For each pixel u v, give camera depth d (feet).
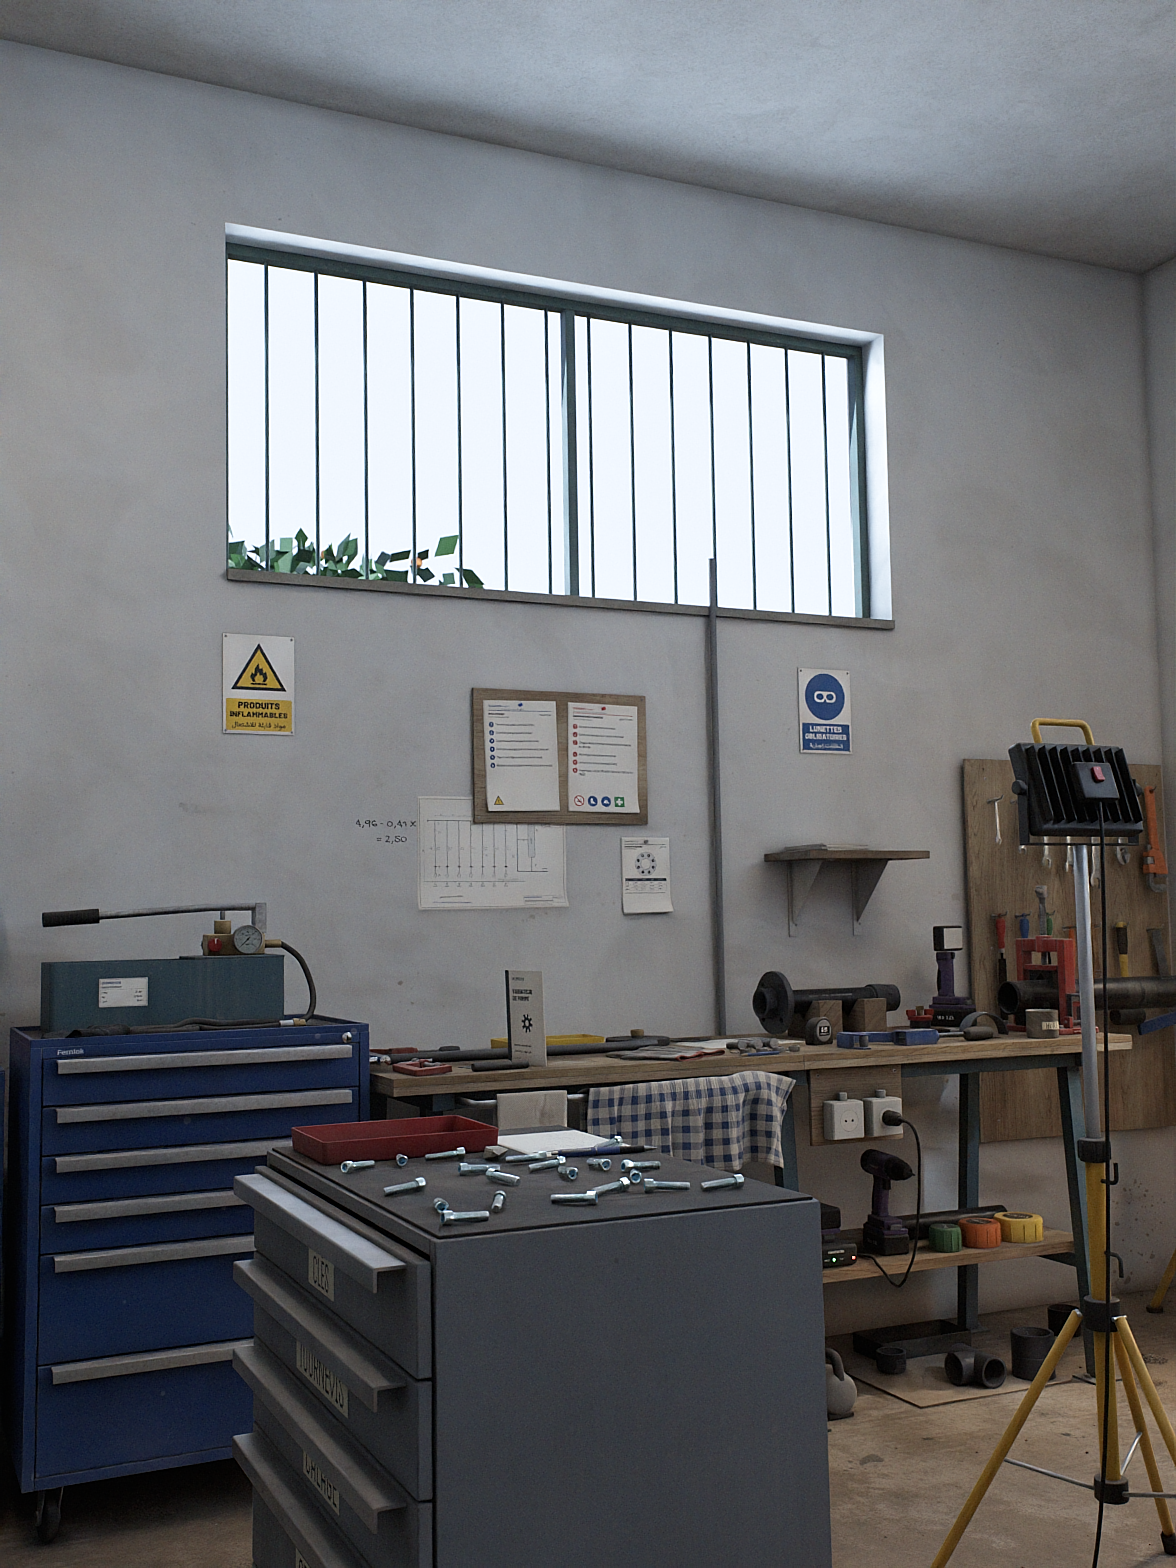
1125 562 16.846
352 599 13.185
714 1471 5.322
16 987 11.835
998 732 15.946
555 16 12.140
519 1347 5.067
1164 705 16.825
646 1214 5.315
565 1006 13.700
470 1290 5.014
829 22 12.294
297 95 13.227
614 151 14.258
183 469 12.679
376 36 12.374
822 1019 12.845
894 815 15.328
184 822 12.453
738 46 12.599
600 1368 5.179
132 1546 9.958
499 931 13.498
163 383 12.668
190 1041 10.414
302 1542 5.698
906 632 15.566
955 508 15.946
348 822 13.014
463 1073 10.947
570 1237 5.172
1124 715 16.668
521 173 14.179
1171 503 16.796
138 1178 10.208
